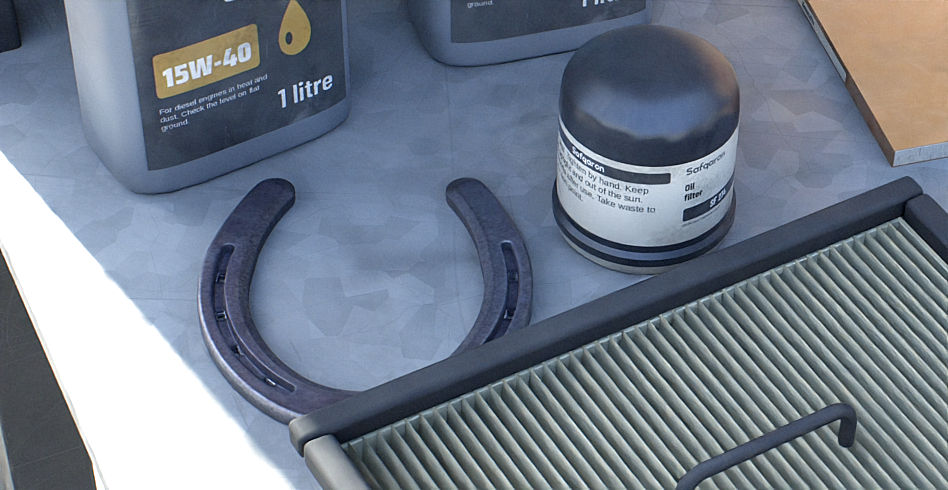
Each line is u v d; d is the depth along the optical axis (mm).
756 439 845
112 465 888
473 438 863
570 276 984
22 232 969
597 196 965
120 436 898
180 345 934
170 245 972
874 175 1049
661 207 964
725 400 893
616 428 884
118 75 946
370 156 1023
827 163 1052
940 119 1066
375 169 1018
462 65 1069
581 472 865
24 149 1004
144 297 950
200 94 967
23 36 1055
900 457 881
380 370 936
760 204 1028
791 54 1103
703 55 962
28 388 1180
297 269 970
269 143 1008
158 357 928
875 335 925
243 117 989
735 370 904
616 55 954
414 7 1076
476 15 1050
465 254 987
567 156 967
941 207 963
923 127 1061
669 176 953
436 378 866
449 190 1004
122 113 960
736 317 927
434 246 988
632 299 906
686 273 919
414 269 978
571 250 995
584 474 863
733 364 904
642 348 911
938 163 1060
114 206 985
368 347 944
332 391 915
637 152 943
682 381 892
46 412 1196
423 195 1010
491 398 883
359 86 1055
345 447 855
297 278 967
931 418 899
